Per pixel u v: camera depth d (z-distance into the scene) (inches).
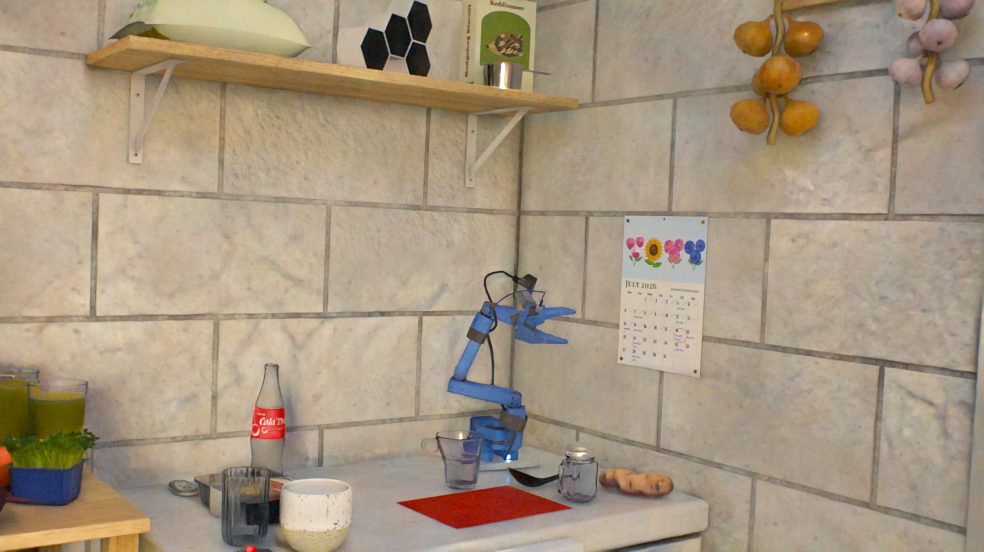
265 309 75.46
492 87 74.68
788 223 65.96
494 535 58.79
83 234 67.44
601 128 80.43
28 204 65.29
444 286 84.76
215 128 72.37
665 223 74.67
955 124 56.81
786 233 66.09
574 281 82.89
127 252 69.23
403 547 55.86
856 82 61.96
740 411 69.01
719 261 70.62
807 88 64.84
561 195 84.29
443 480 71.35
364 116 79.38
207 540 55.57
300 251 76.86
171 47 60.60
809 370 64.56
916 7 54.49
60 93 66.03
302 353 77.46
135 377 70.06
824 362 63.67
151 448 71.00
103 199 68.07
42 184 65.84
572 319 83.22
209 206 72.46
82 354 67.86
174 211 70.99
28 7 64.54
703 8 71.95
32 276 65.70
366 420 81.19
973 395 55.85
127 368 69.70
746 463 68.55
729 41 70.02
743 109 62.89
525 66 80.62
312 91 75.48
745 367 68.70
